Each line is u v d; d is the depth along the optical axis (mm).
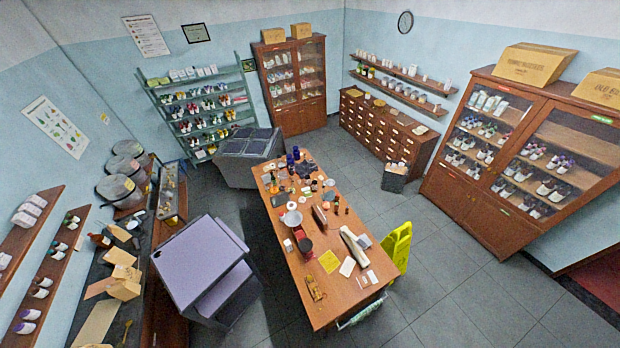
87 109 2648
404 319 2144
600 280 2300
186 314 1444
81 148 2295
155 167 3920
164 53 3069
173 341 1832
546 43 1755
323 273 1732
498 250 2443
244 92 3966
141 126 3511
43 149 1858
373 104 3764
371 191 3437
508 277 2377
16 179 1555
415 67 2833
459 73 2470
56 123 2095
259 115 4398
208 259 1683
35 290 1281
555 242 2194
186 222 2879
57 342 1420
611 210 1753
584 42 1576
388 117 3395
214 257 1692
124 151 2762
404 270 2398
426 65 2814
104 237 1938
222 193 3589
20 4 2219
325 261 1803
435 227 2892
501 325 2062
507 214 2201
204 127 3732
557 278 2340
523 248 2510
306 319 2191
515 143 1914
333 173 3803
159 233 2294
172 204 2841
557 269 2263
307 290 1644
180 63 3241
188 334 2074
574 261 2103
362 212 3143
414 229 2888
